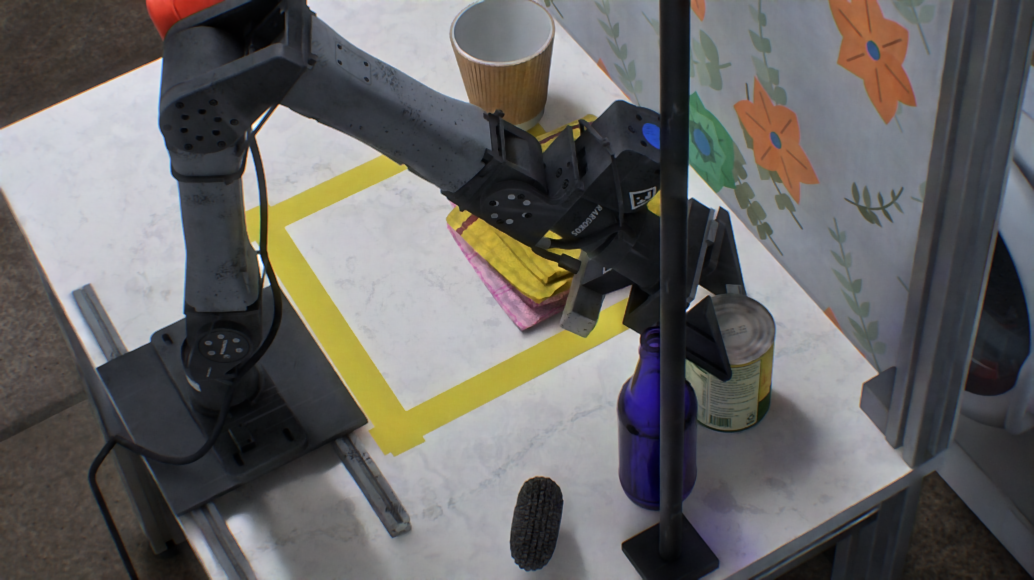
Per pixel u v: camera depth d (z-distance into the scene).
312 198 1.809
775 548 1.517
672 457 1.387
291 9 1.313
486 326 1.691
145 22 3.175
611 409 1.621
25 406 2.643
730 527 1.533
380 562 1.533
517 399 1.635
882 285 1.548
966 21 1.193
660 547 1.497
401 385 1.653
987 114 1.236
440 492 1.576
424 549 1.539
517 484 1.576
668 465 1.396
